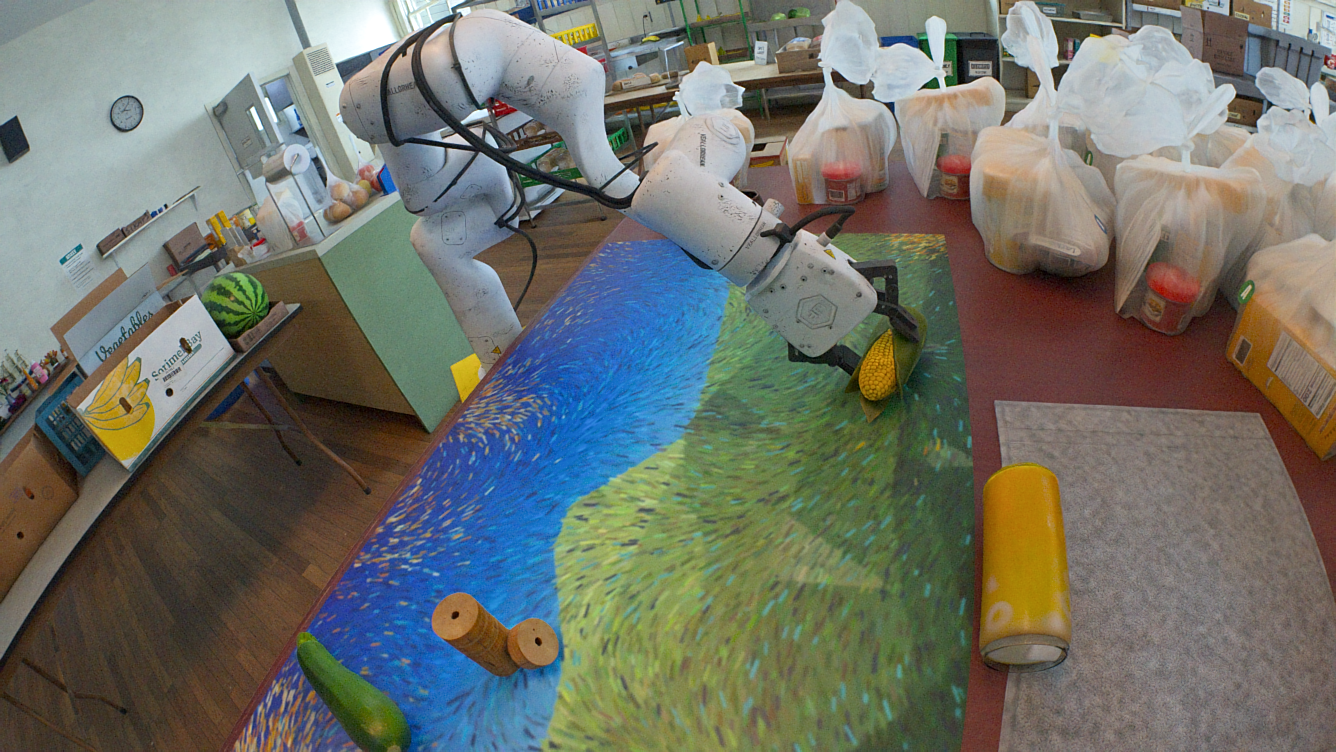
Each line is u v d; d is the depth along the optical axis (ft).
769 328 2.162
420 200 2.114
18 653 1.652
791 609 1.225
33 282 7.086
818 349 1.670
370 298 5.444
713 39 14.789
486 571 1.535
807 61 7.273
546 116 1.542
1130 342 1.534
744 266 1.504
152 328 3.929
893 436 1.565
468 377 3.046
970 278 2.096
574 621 1.339
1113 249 1.989
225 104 11.174
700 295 2.496
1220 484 0.983
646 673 1.179
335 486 6.025
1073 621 0.932
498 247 11.090
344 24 15.320
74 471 3.379
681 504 1.580
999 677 0.920
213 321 3.817
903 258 2.337
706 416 1.853
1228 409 1.149
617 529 1.561
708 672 1.146
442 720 1.150
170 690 3.704
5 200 5.892
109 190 8.909
